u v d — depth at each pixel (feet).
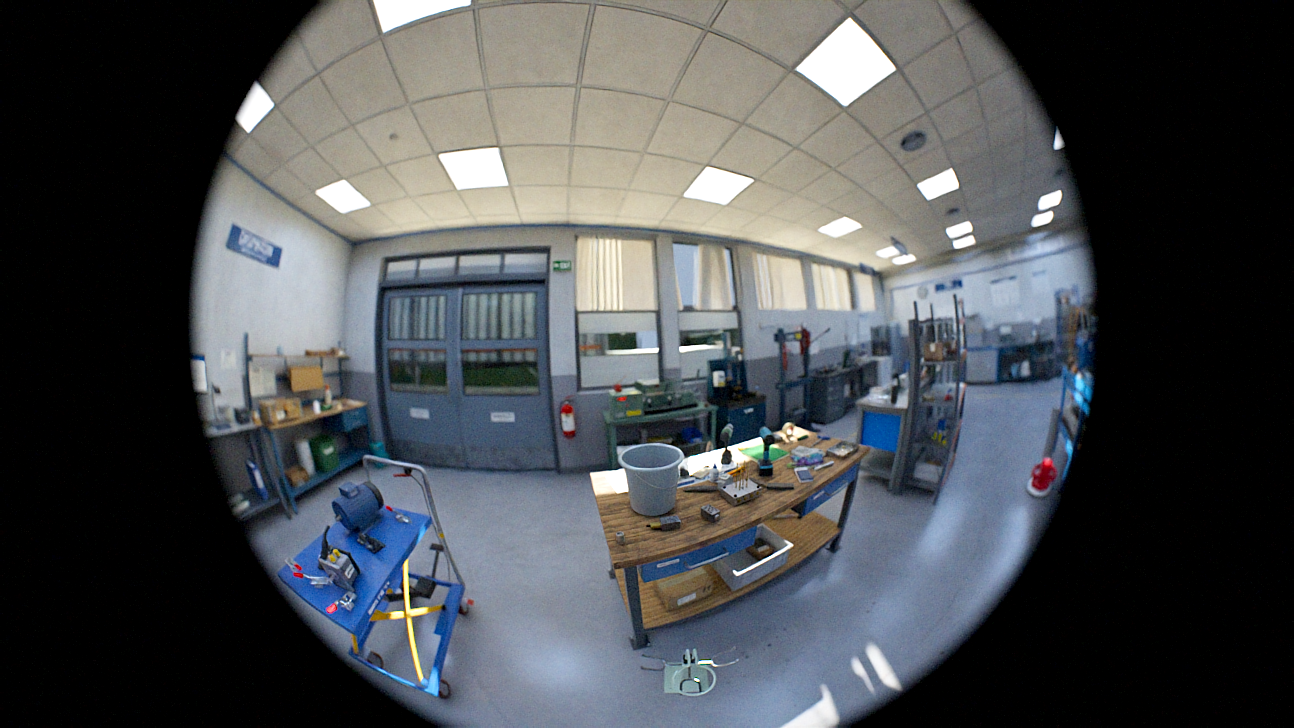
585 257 10.576
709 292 12.079
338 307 6.232
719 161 6.563
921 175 4.619
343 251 6.257
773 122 4.688
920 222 7.701
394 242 7.852
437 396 8.369
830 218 9.445
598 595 3.235
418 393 8.096
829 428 10.856
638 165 6.813
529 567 3.809
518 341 9.706
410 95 2.463
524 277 9.630
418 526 2.068
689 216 10.238
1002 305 5.766
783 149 5.648
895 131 3.477
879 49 1.528
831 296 14.944
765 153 5.958
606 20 2.287
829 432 10.360
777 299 13.367
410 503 4.748
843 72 2.549
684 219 10.516
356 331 6.888
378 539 1.353
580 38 2.608
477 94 3.279
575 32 2.457
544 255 10.334
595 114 4.666
